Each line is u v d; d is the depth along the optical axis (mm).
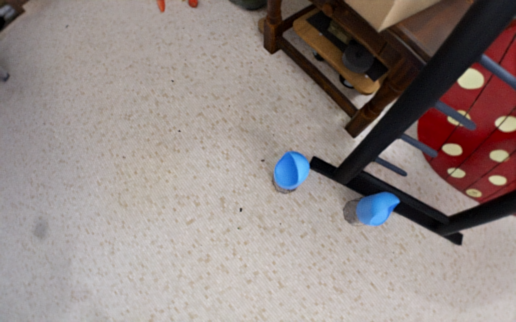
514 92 317
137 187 703
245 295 624
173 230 671
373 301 610
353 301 612
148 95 779
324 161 691
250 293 625
